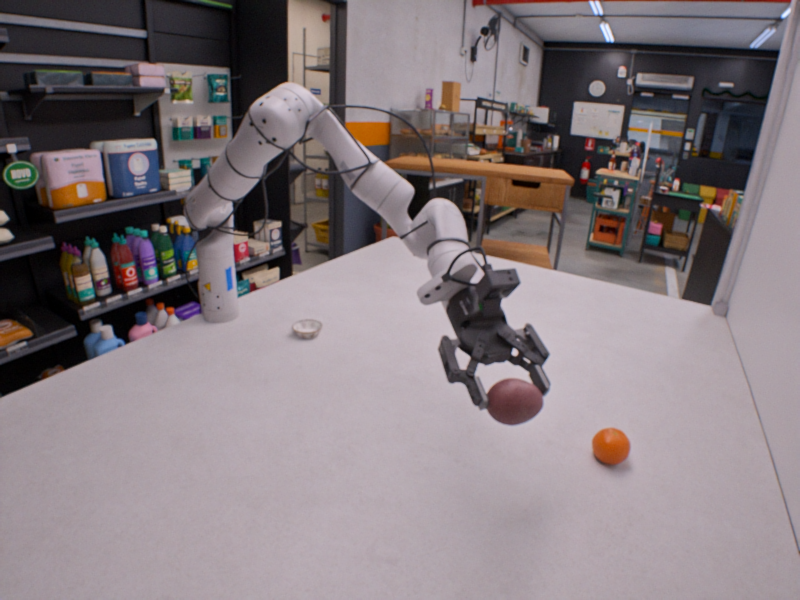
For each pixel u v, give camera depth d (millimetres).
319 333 1066
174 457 649
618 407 810
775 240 924
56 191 1379
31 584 429
